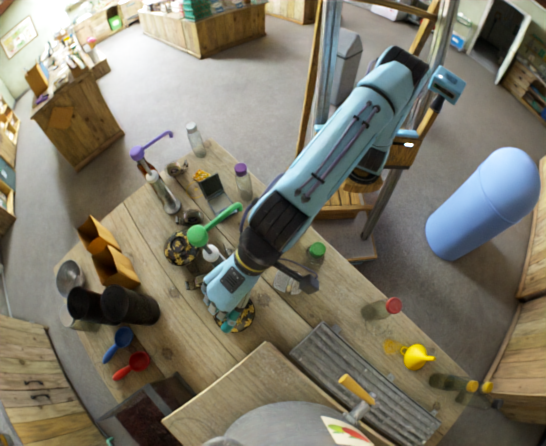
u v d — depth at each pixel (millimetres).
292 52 3068
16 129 2460
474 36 3549
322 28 611
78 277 710
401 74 341
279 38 3324
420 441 468
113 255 622
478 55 4283
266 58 2961
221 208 848
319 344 639
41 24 2478
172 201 820
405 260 1707
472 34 3561
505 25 4314
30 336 987
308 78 965
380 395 556
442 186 2039
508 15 3928
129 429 414
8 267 1476
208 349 645
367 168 814
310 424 222
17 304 1320
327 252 797
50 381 875
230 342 659
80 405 970
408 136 874
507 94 3357
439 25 547
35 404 580
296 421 232
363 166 814
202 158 966
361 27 3854
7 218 1622
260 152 2139
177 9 2633
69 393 967
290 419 241
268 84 2639
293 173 354
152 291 717
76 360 1223
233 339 664
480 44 5081
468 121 2589
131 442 975
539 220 1750
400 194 1977
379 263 1698
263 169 2053
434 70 671
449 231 1502
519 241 1772
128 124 2354
